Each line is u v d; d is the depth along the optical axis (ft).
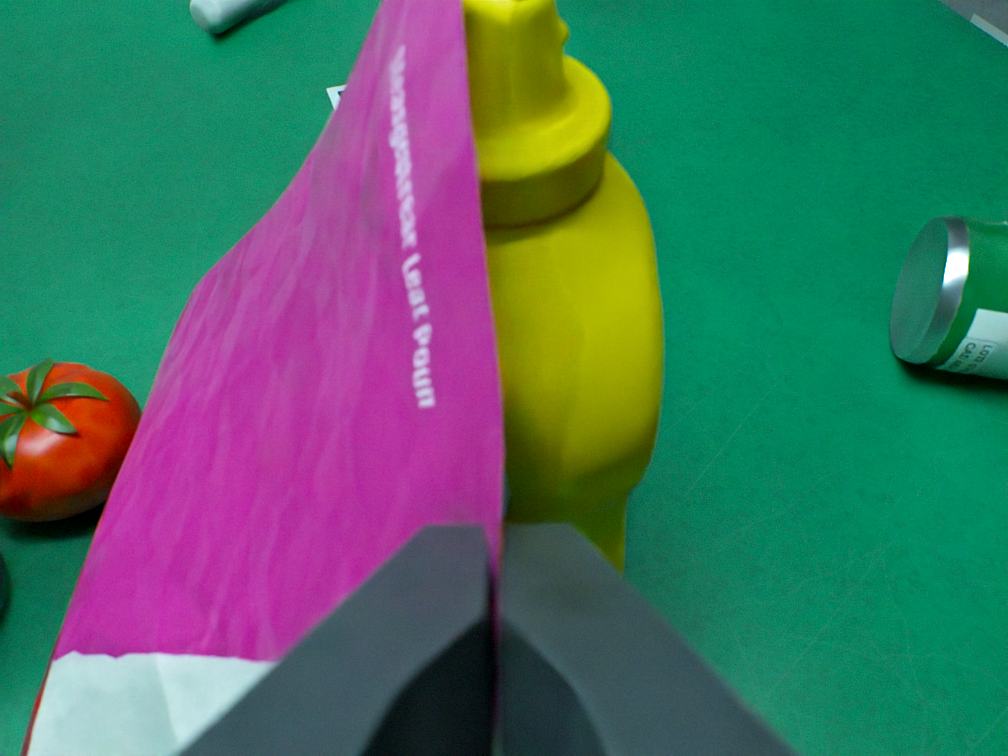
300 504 0.508
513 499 0.532
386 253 0.434
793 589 0.849
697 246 1.193
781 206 1.248
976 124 1.375
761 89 1.457
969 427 0.978
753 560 0.871
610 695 0.224
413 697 0.237
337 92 1.472
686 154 1.337
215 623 0.563
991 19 2.376
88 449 0.838
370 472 0.441
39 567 0.880
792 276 1.149
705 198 1.263
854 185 1.277
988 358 0.931
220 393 0.674
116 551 0.691
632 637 0.250
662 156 1.335
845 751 0.749
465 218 0.345
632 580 0.858
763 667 0.798
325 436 0.499
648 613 0.262
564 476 0.493
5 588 0.848
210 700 0.547
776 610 0.835
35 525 0.913
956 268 0.901
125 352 1.077
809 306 1.111
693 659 0.238
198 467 0.654
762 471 0.943
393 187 0.424
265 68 1.529
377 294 0.445
